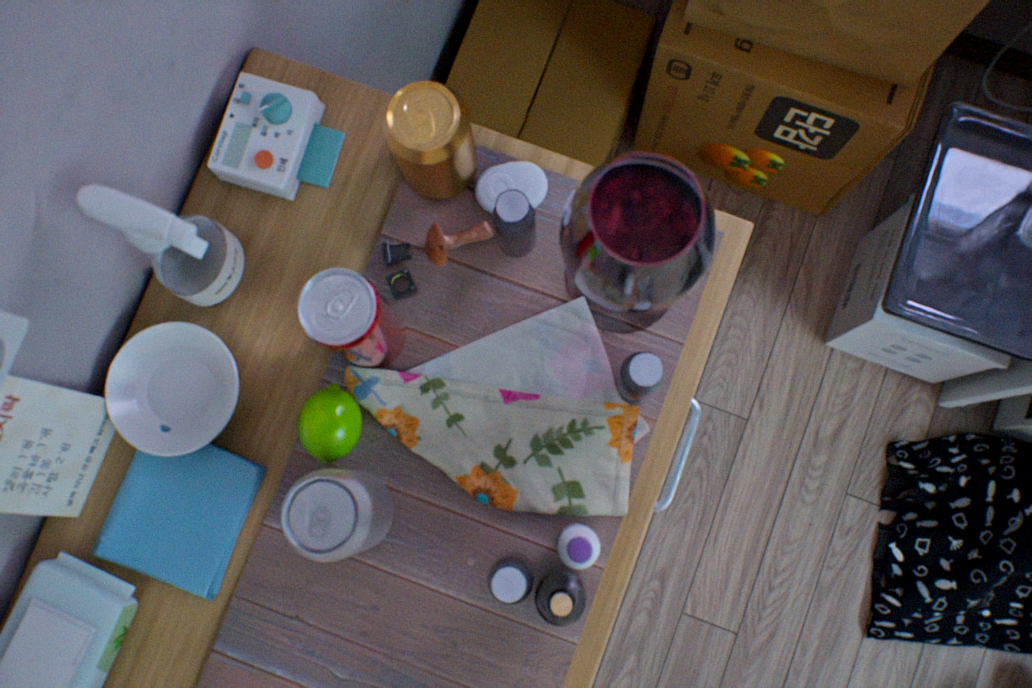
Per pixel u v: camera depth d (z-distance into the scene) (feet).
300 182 2.804
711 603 4.956
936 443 4.964
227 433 2.704
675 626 4.942
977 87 5.323
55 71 2.071
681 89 4.342
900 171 5.263
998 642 4.893
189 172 2.815
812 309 5.163
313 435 2.532
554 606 2.292
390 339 2.490
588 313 2.711
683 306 2.725
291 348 2.735
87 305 2.533
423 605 2.620
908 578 4.883
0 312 2.109
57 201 2.244
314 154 2.802
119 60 2.283
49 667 2.479
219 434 2.704
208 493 2.663
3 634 2.518
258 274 2.767
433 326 2.729
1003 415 4.960
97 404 2.608
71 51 2.100
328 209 2.791
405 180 2.791
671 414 2.691
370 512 2.311
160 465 2.669
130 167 2.497
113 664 2.620
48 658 2.482
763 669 4.905
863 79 3.969
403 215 2.776
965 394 4.742
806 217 5.235
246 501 2.651
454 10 4.951
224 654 2.611
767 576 4.970
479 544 2.641
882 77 3.946
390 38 4.132
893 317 4.313
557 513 2.621
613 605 2.621
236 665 2.606
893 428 5.066
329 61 3.556
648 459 2.675
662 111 4.649
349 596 2.627
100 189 2.140
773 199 5.232
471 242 2.761
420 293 2.743
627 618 4.952
